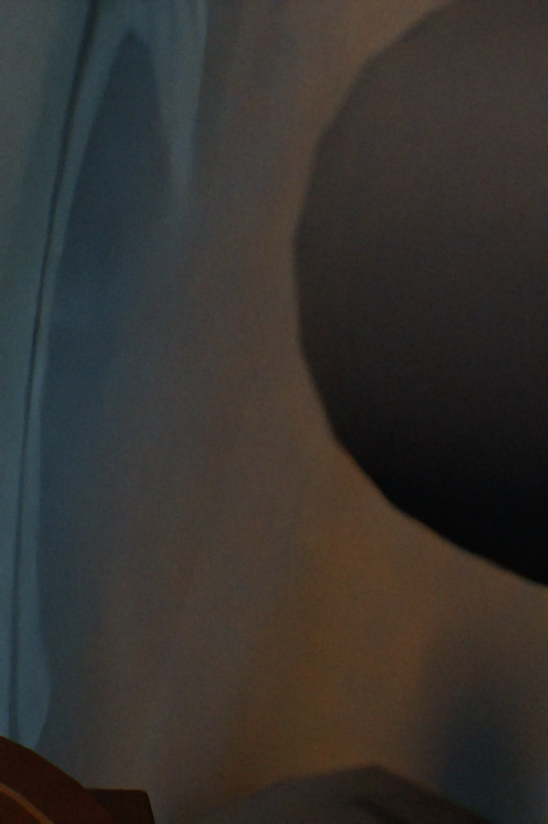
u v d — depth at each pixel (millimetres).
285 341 387
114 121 553
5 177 722
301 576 365
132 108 533
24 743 596
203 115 462
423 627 308
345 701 337
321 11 384
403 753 310
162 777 444
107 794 413
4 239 710
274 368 392
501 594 282
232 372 420
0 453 676
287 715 365
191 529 439
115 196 542
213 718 410
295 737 360
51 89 652
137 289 508
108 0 579
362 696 330
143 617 472
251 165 420
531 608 272
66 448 573
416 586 312
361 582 335
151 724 457
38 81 677
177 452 456
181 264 468
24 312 657
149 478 478
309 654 357
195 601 431
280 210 398
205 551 427
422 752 303
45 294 625
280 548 378
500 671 279
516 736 272
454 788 290
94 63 588
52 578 576
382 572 327
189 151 471
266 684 379
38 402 619
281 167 400
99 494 527
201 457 436
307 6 393
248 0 435
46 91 660
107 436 524
